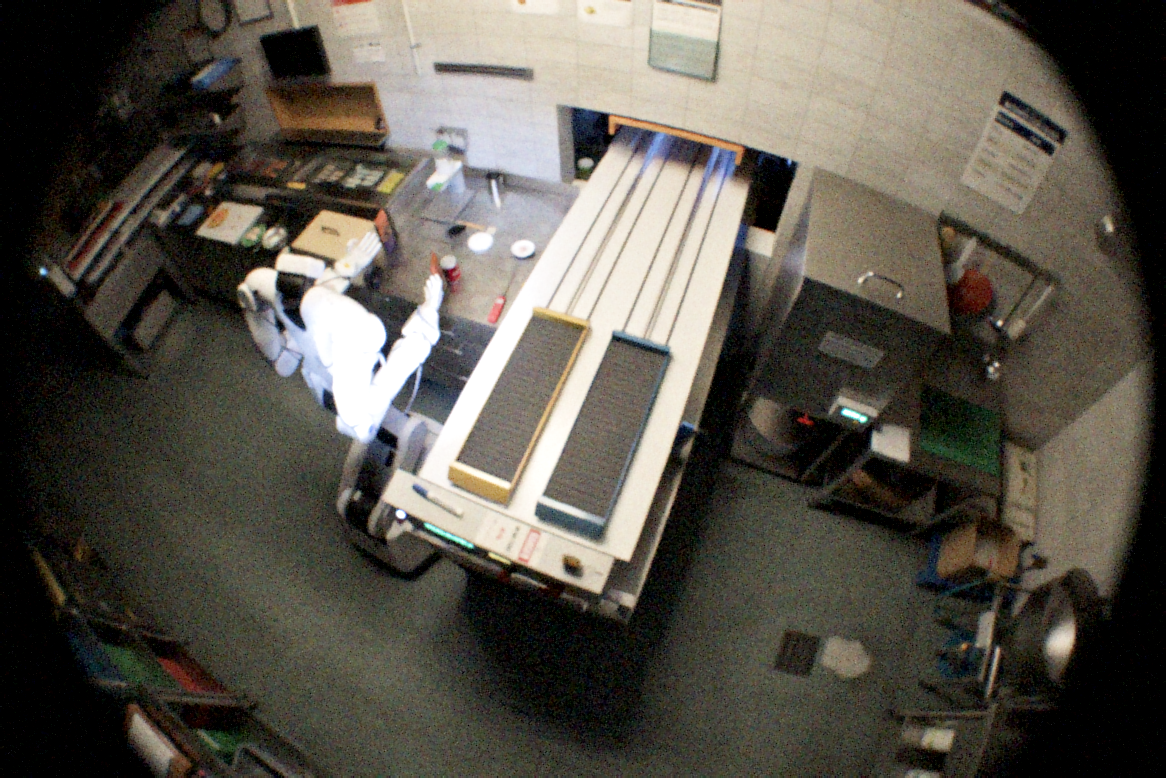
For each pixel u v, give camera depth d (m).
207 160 2.668
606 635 2.063
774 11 1.157
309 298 1.196
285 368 1.490
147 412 2.648
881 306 1.246
